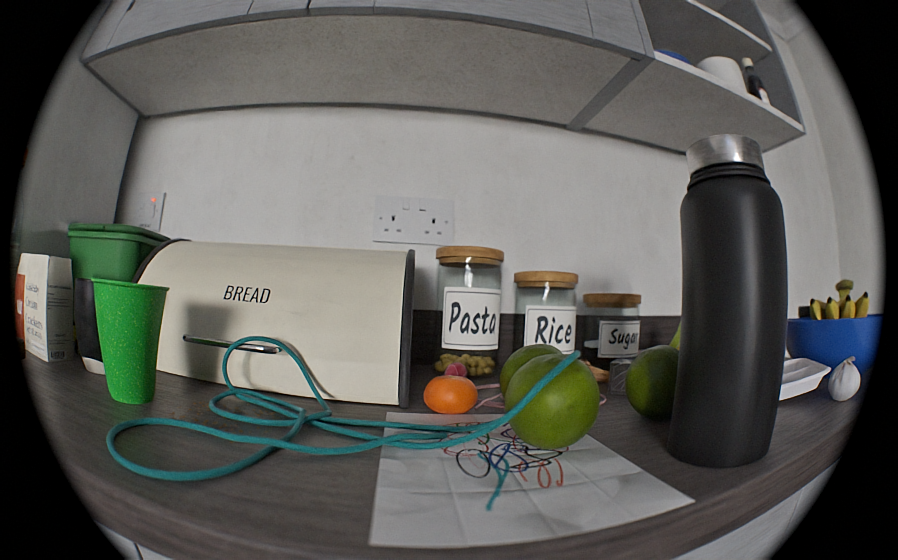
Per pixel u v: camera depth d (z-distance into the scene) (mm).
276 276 442
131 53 431
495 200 775
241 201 715
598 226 798
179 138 706
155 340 268
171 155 701
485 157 782
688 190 263
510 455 262
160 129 701
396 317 424
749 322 193
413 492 196
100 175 562
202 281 422
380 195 740
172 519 115
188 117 713
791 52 1039
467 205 768
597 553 137
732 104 559
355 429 306
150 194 678
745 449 180
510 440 298
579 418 245
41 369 215
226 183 713
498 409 404
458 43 537
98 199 568
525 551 136
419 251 748
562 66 572
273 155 731
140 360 248
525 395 251
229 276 433
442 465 241
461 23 486
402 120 769
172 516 116
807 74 979
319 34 503
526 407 254
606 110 699
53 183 406
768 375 184
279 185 727
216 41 474
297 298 423
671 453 228
